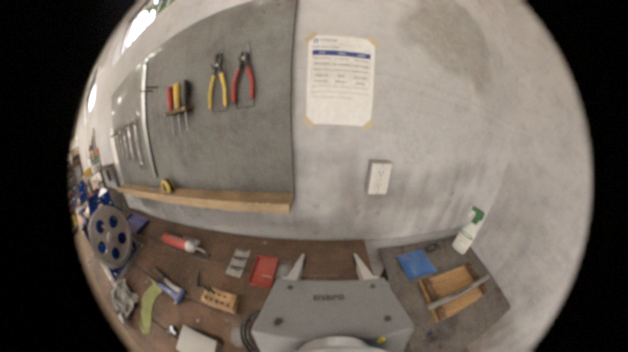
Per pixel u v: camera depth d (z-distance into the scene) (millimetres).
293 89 424
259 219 628
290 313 104
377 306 113
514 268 394
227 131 434
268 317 94
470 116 465
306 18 317
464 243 604
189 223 637
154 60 230
